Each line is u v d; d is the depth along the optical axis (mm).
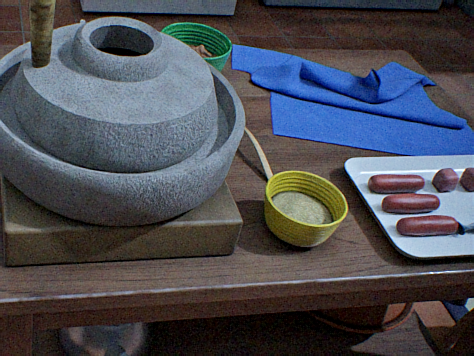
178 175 713
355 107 1128
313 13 2617
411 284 860
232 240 816
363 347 1189
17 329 820
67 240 765
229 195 831
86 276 783
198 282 796
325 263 845
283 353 1160
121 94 730
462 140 1101
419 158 1014
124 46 831
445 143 1088
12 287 758
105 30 804
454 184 972
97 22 792
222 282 800
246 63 1220
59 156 745
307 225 804
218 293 801
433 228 889
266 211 850
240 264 827
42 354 1103
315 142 1052
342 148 1047
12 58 862
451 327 1322
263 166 965
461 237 909
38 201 751
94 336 1045
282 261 839
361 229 903
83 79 742
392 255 870
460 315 1466
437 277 859
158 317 877
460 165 1030
